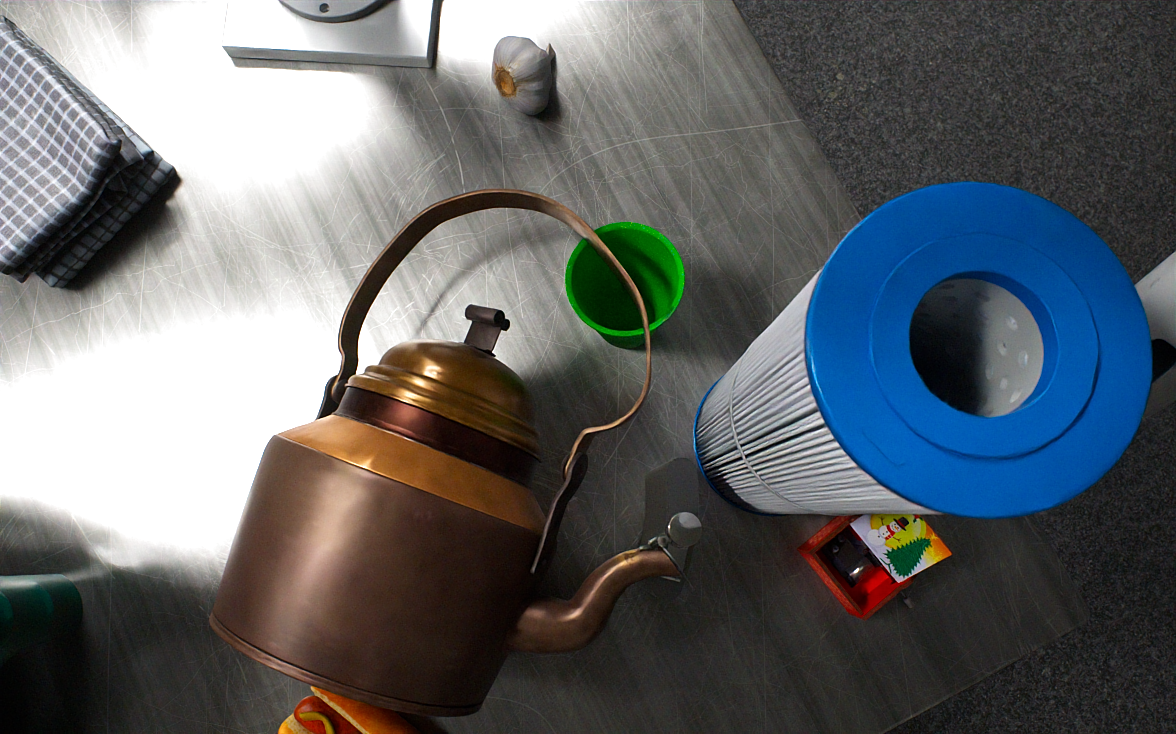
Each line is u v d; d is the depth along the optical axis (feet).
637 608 2.084
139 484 2.141
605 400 2.168
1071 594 2.083
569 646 1.646
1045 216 0.987
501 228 2.243
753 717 2.042
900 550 1.954
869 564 2.034
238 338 2.200
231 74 2.318
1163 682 4.741
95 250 2.201
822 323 0.969
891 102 5.306
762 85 2.303
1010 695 4.735
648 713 2.045
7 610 1.828
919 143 5.261
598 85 2.306
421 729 2.042
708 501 2.125
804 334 0.989
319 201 2.258
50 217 2.053
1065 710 4.720
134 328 2.206
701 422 2.043
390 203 2.256
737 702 2.047
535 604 1.662
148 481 2.142
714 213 2.246
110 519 2.128
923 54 5.356
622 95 2.301
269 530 1.514
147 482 2.142
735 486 1.857
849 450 0.949
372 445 1.550
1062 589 2.085
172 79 2.317
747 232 2.237
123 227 2.250
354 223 2.248
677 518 1.719
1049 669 4.756
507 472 1.676
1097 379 0.956
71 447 2.157
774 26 5.394
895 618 2.076
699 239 2.234
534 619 1.642
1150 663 4.757
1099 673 4.750
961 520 2.113
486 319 1.827
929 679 2.053
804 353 0.987
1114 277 0.975
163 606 2.093
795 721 2.040
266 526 1.522
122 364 2.191
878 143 5.263
